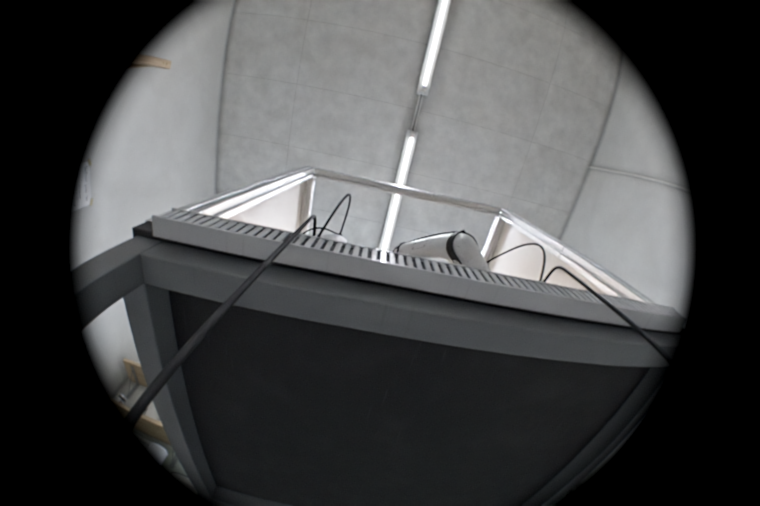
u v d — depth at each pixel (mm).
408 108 1932
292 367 430
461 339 347
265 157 2070
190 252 340
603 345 353
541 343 350
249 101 1915
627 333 381
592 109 1888
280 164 2090
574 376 437
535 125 1953
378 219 2247
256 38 1749
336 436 499
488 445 510
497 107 1915
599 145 1972
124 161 1199
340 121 1971
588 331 366
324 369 430
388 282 354
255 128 1988
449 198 1265
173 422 438
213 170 2062
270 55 1796
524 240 1110
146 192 1415
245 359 427
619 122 1773
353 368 428
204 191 2007
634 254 1526
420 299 358
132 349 1479
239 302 331
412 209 2212
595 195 1953
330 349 414
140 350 370
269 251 340
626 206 1646
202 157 1878
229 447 531
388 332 344
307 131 1998
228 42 1752
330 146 2038
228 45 1760
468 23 1706
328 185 2148
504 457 530
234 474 582
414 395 451
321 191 2166
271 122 1973
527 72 1815
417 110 1900
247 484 600
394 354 416
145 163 1354
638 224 1529
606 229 1794
